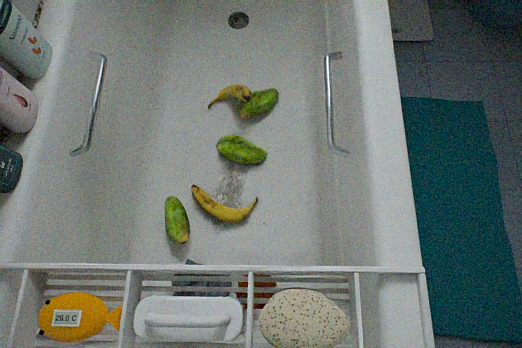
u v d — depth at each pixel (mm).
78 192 669
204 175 969
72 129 656
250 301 472
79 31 686
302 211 929
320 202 892
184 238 858
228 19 1143
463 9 1325
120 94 838
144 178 941
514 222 1055
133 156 895
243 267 485
